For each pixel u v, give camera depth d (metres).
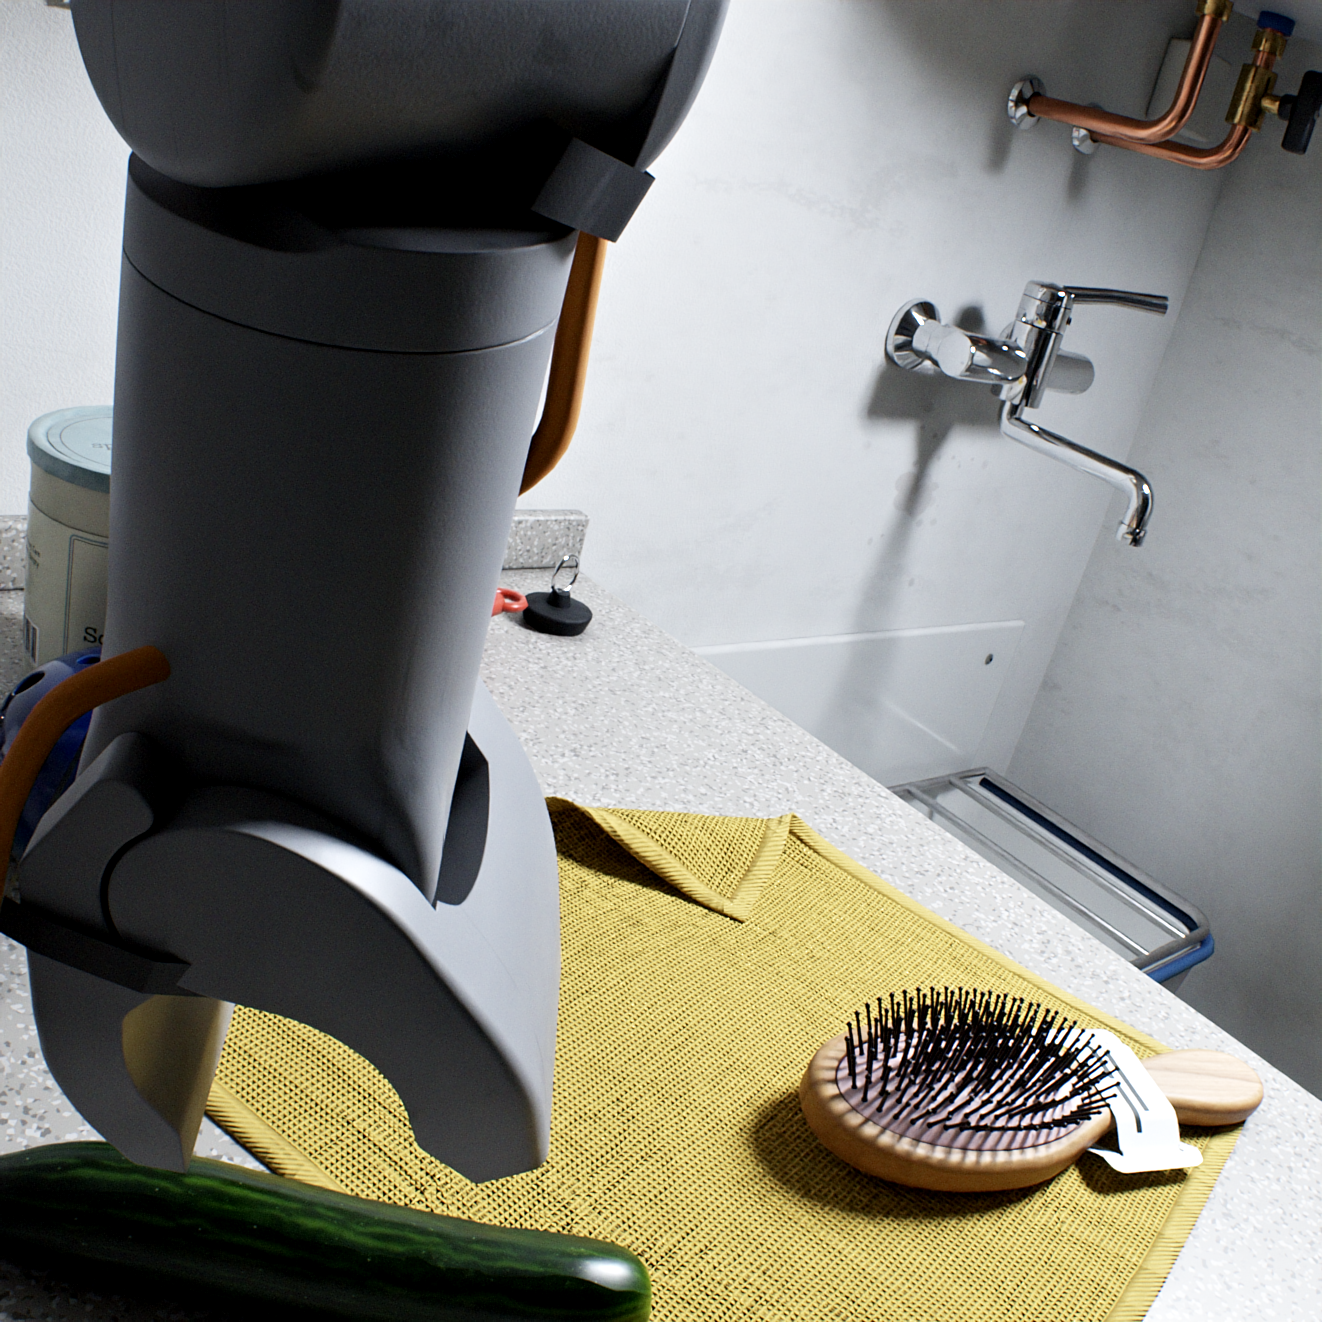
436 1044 0.235
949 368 1.052
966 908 0.662
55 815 0.208
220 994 0.227
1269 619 1.309
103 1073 0.243
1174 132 0.960
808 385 1.054
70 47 0.607
